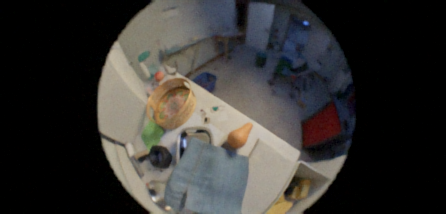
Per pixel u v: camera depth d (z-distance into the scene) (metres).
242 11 2.193
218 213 0.122
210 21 1.305
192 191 0.167
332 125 0.495
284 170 0.218
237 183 0.209
